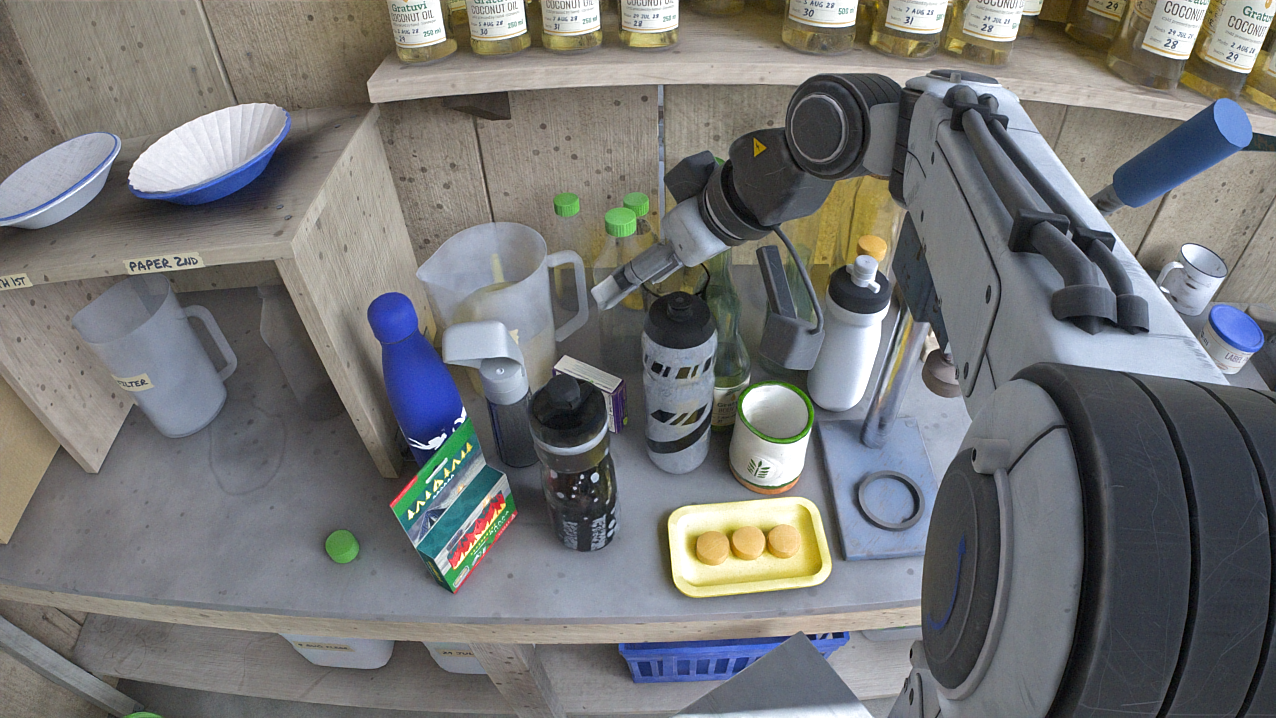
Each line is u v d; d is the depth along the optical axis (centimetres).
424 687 124.0
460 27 66.7
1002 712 8.0
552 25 57.8
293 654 126.8
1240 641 6.5
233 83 76.4
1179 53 56.6
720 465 78.8
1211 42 57.1
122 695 128.4
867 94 27.4
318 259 57.5
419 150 86.8
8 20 63.4
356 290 66.1
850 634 132.1
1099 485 7.4
